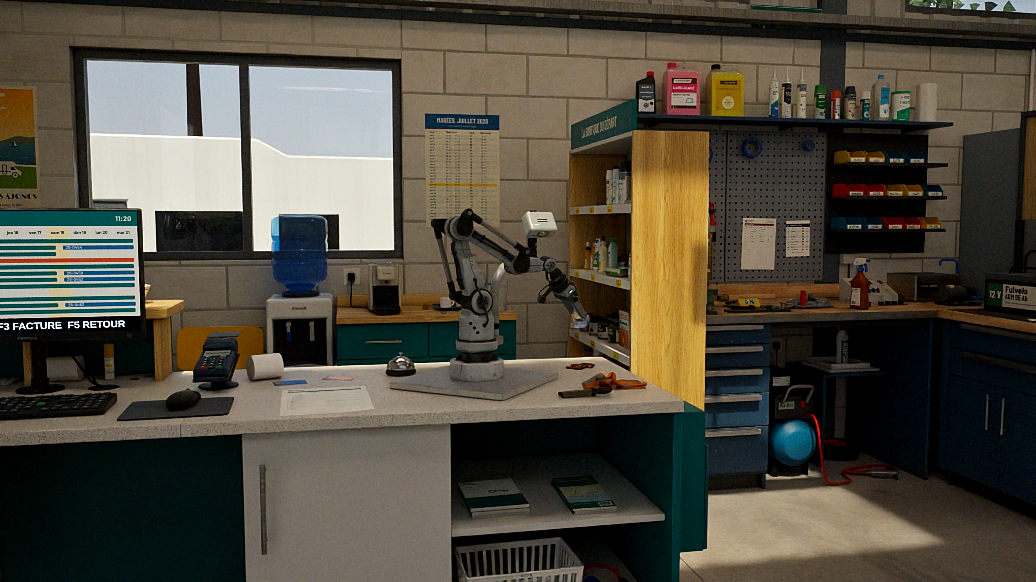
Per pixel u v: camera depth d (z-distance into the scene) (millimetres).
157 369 2247
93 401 1904
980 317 3976
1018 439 3799
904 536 3571
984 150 4899
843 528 3664
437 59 4388
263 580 1874
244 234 4322
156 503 2381
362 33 4300
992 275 4142
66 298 2061
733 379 4107
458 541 2573
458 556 2165
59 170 4057
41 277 2045
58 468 2321
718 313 4076
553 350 4641
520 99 4494
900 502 4003
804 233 4878
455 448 2549
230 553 2435
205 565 2423
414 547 1940
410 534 1935
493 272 4536
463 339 2179
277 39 4217
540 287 4597
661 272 3440
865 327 4824
